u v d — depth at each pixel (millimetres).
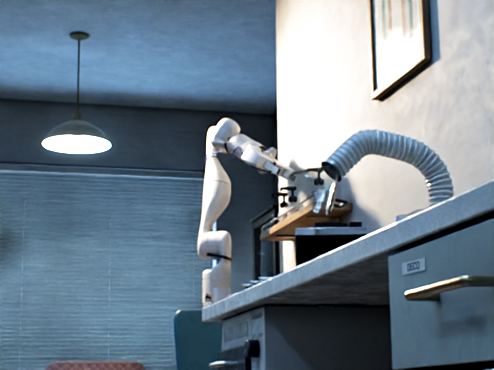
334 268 1328
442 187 2102
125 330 7297
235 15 5833
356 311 1787
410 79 2652
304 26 3571
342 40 3179
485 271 933
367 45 2965
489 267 926
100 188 7445
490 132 2219
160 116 7617
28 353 7092
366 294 1612
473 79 2306
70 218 7346
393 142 2094
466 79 2340
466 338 964
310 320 1764
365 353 1776
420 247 1074
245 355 1775
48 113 7415
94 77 6898
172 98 7388
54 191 7363
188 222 7555
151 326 7346
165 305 7397
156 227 7500
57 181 7369
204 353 2647
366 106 2954
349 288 1526
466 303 967
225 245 3401
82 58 6520
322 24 3377
